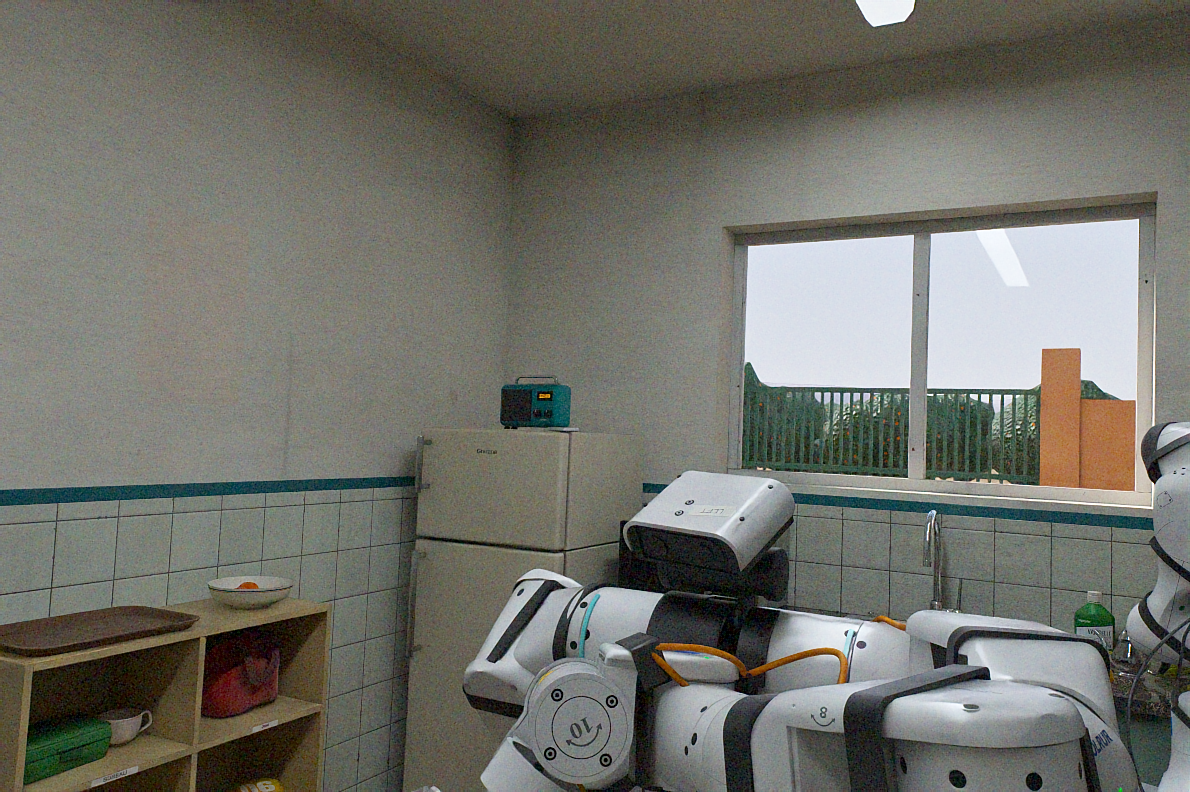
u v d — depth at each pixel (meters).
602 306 3.565
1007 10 2.727
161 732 2.186
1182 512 1.623
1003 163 2.920
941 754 0.454
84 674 2.219
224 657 2.347
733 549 0.768
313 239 2.846
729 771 0.548
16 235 2.084
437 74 3.361
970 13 2.750
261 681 2.382
